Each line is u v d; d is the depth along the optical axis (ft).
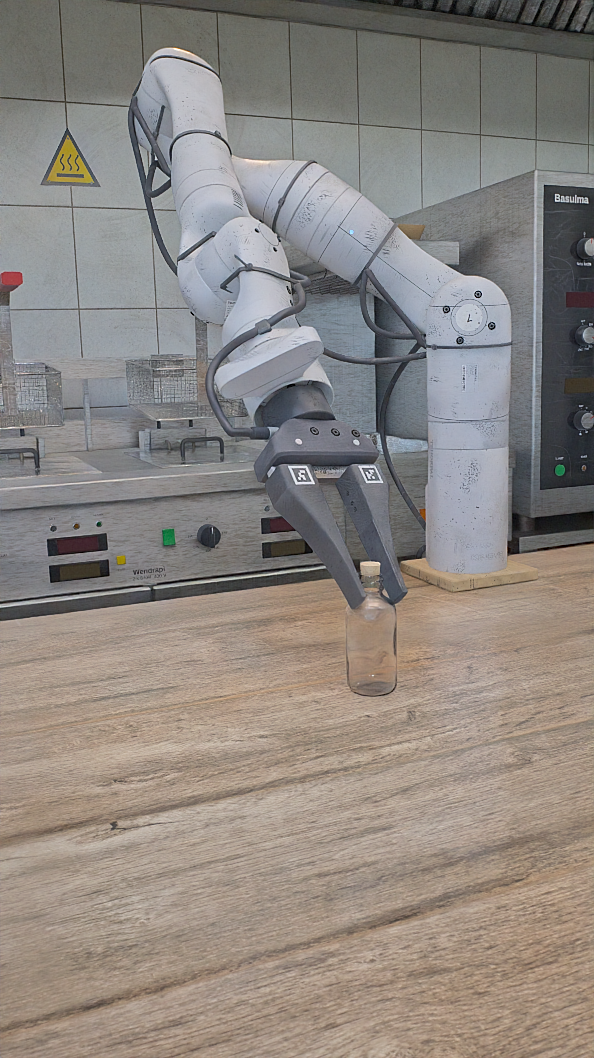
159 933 1.300
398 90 8.085
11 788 1.777
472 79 8.349
